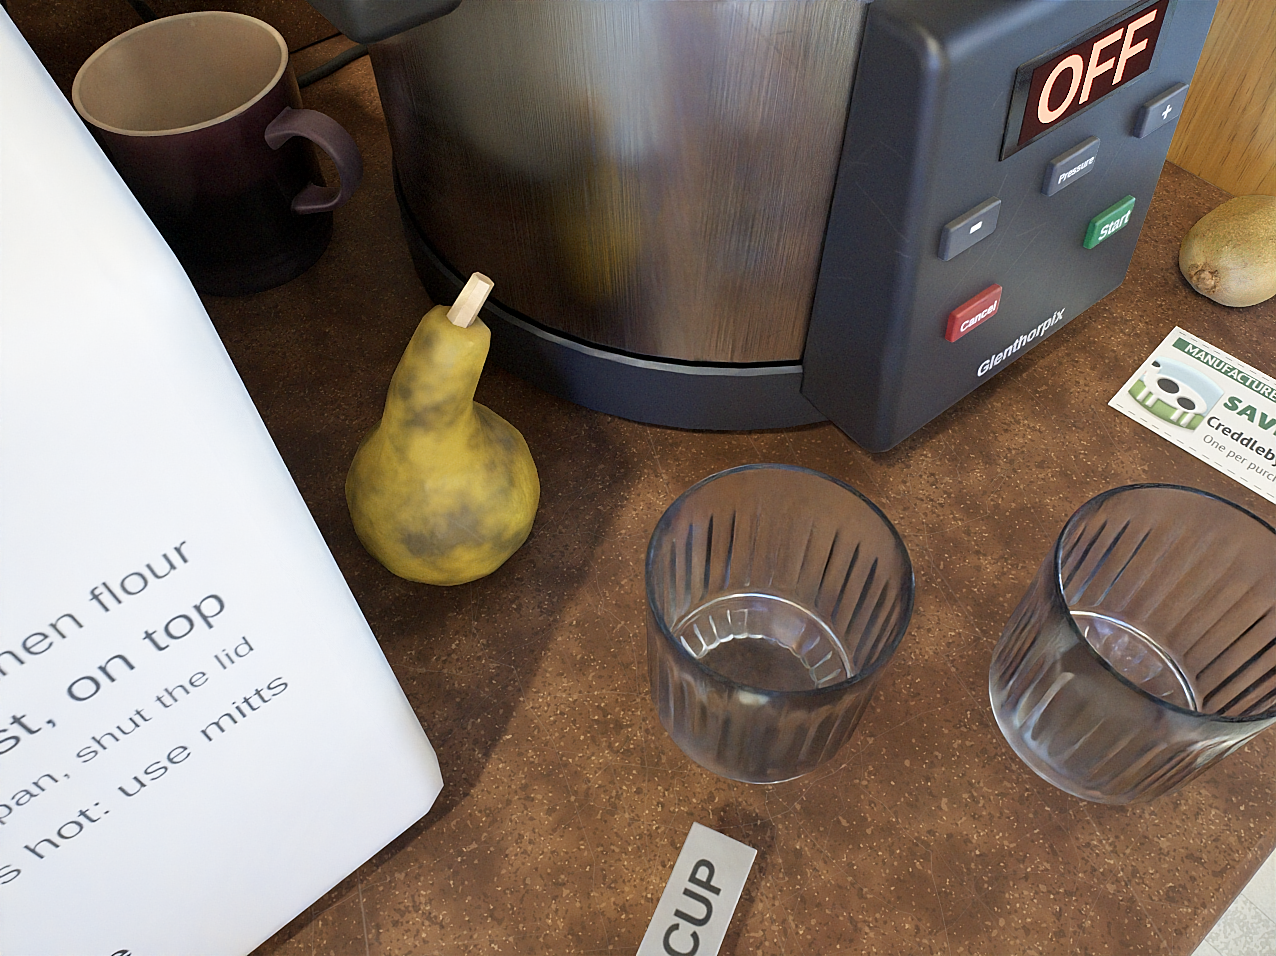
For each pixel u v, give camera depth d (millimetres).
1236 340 448
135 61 443
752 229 324
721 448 414
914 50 257
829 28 268
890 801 329
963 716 345
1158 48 317
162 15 524
